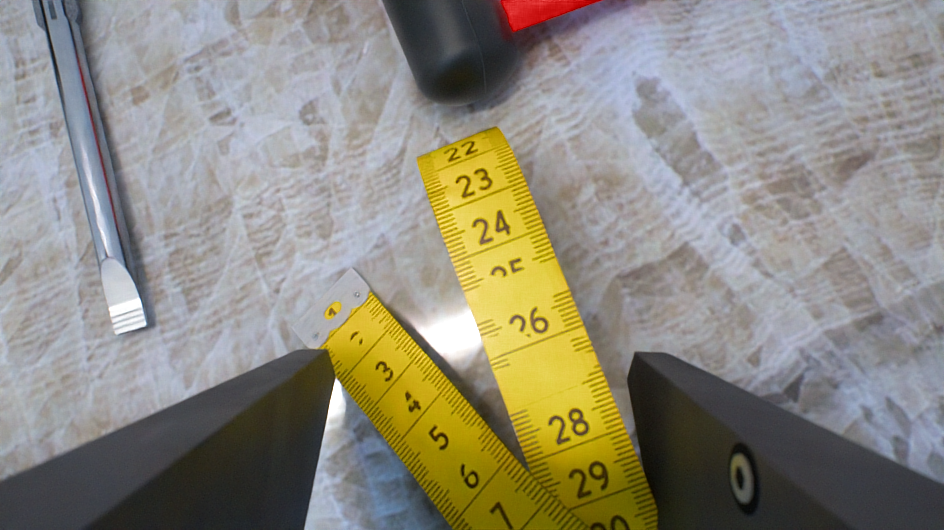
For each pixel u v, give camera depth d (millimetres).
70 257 155
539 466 112
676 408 99
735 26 148
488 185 120
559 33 152
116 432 77
